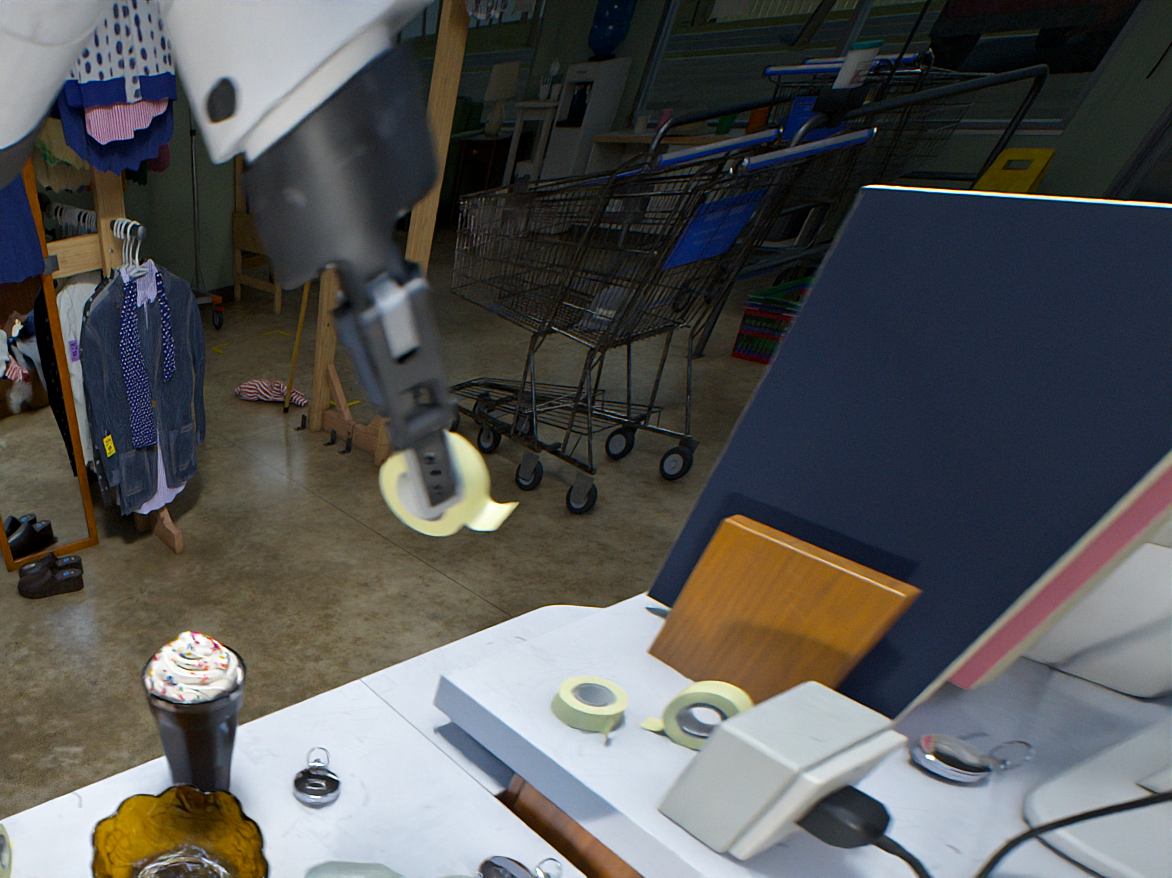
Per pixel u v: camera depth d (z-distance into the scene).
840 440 0.488
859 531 0.496
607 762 0.548
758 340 3.438
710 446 2.831
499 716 0.596
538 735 0.576
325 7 0.226
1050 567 0.416
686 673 0.603
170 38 0.256
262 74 0.240
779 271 4.311
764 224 2.134
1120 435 0.376
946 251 0.411
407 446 0.316
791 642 0.517
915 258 0.424
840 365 0.474
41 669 2.270
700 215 1.975
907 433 0.454
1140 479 0.375
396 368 0.276
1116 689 0.540
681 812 0.492
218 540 2.734
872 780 0.509
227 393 3.874
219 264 5.046
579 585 2.269
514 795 0.614
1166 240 0.342
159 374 2.293
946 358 0.426
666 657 0.615
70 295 2.218
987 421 0.419
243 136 0.262
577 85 5.071
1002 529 0.429
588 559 2.366
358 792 0.646
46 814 0.670
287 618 2.319
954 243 0.407
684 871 0.484
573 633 0.662
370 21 0.230
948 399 0.432
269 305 5.050
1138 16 3.161
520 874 0.552
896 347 0.445
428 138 0.261
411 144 0.256
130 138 1.819
